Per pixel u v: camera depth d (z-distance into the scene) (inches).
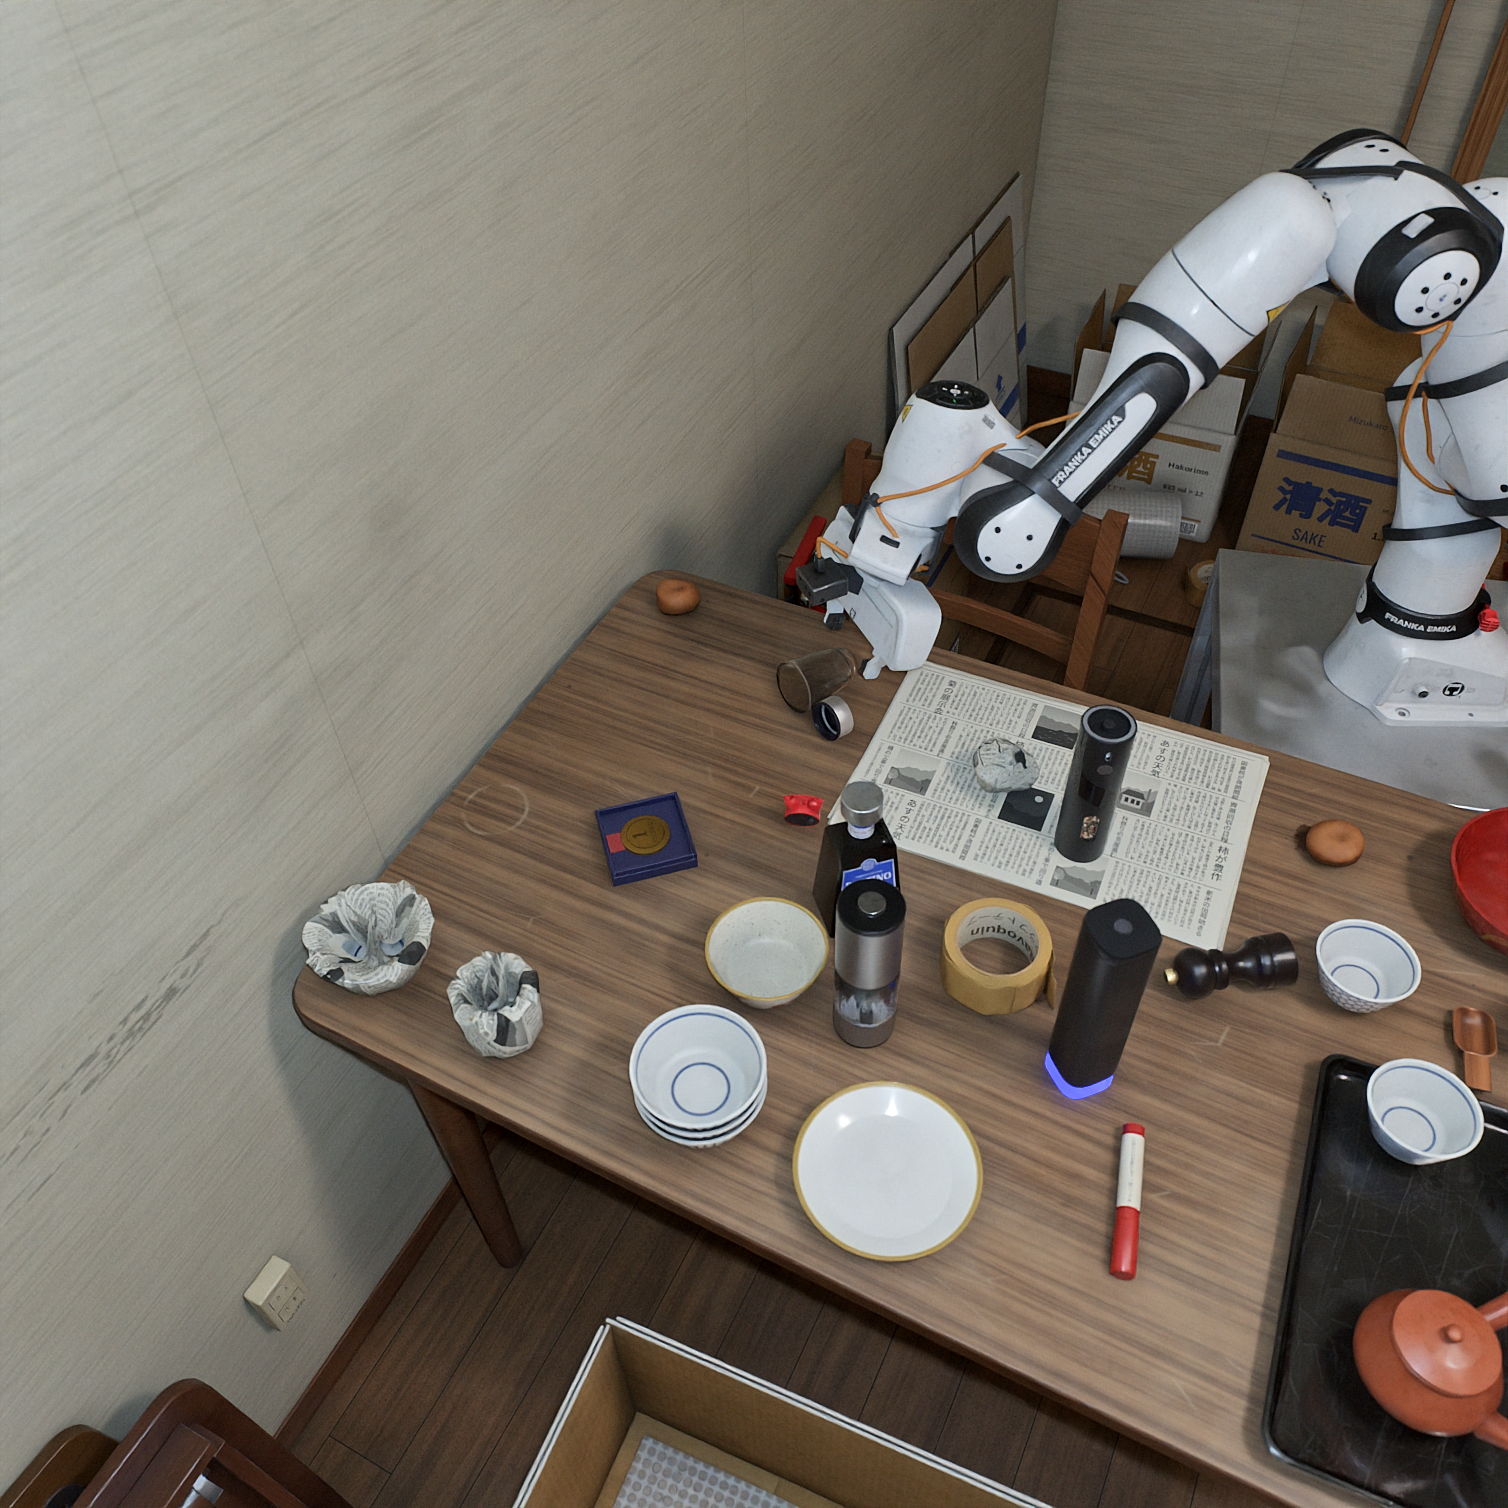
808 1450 44.27
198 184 37.27
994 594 108.96
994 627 73.15
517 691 62.63
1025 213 116.57
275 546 44.71
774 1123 46.75
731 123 63.76
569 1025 49.79
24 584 36.31
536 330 54.52
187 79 35.87
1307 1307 41.56
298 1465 55.76
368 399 46.57
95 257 35.07
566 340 56.79
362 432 46.84
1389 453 98.91
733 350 72.00
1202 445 106.30
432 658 55.32
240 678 45.23
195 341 38.93
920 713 60.28
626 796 57.58
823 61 70.64
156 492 39.41
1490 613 57.79
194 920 47.08
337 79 40.63
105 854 42.21
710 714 60.85
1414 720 60.30
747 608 65.86
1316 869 53.55
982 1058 48.22
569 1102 47.60
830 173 76.10
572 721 60.85
